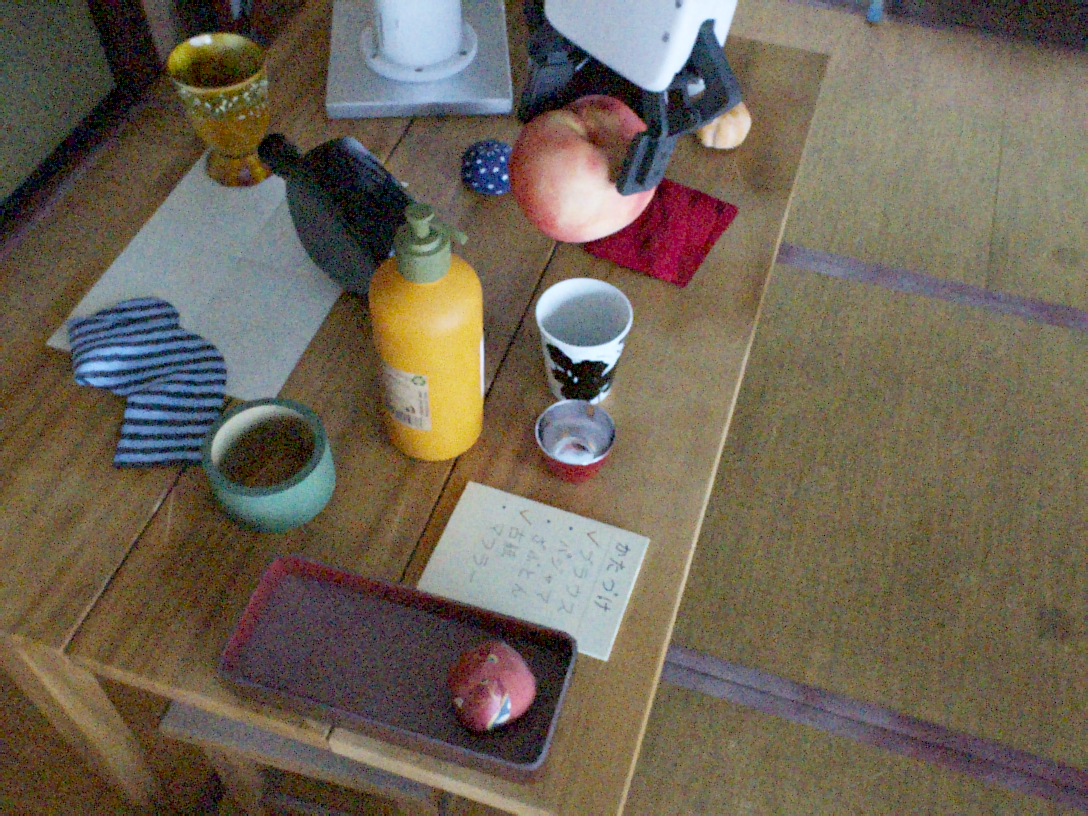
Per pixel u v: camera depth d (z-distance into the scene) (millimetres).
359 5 1219
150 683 739
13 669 955
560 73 656
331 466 825
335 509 826
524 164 639
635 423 883
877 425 1774
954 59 2414
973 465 1727
